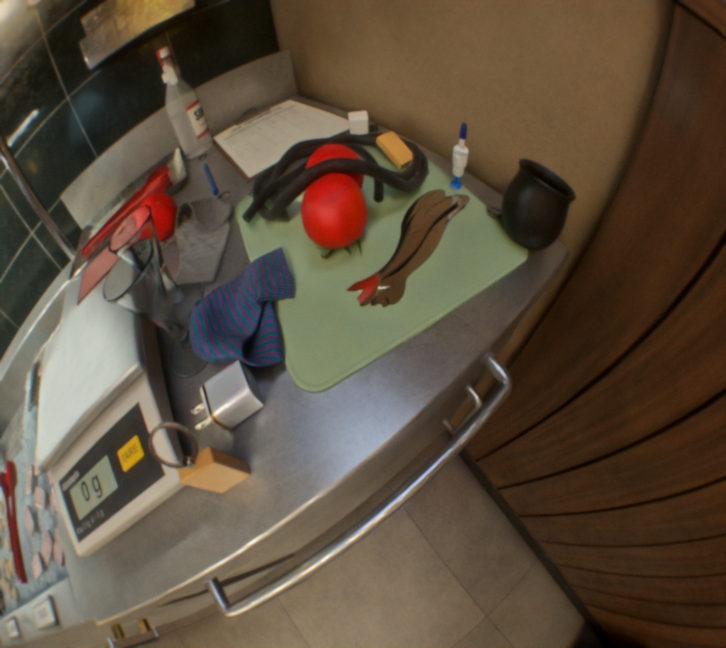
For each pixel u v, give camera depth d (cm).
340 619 72.8
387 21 29.0
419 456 100.1
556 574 64.5
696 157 7.9
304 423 19.2
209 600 45.6
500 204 28.9
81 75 25.3
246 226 29.9
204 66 47.8
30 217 33.3
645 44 6.8
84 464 14.4
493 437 68.1
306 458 18.0
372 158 32.4
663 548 20.7
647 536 24.8
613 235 20.6
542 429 47.4
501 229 26.1
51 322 38.4
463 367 20.0
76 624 9.4
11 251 31.4
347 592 78.0
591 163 19.9
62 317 32.4
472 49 23.1
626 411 26.7
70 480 13.6
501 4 16.0
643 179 14.4
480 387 65.7
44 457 12.5
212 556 14.7
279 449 18.4
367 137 35.2
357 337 21.6
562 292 31.0
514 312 21.8
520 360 45.5
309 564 21.4
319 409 19.6
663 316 18.2
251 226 29.8
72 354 17.7
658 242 15.6
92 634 15.2
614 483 32.0
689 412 16.6
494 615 66.5
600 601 43.1
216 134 50.6
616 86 12.3
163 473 15.5
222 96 46.4
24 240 34.3
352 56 40.0
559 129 21.0
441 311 22.0
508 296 22.6
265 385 20.8
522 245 24.1
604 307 25.5
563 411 39.9
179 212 29.3
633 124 13.1
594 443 34.8
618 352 25.6
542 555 69.4
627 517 29.8
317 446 18.3
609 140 16.5
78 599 11.4
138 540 14.7
